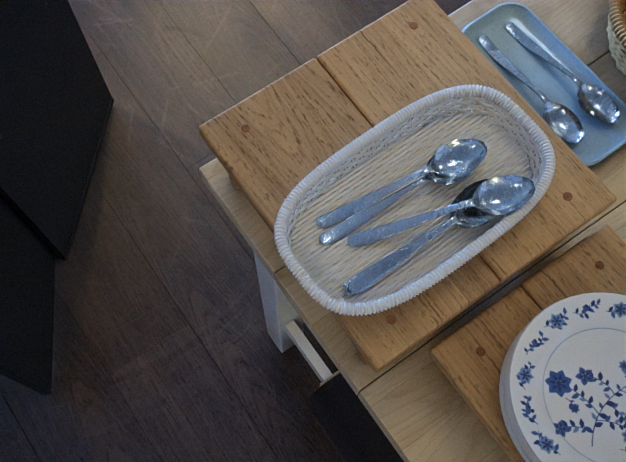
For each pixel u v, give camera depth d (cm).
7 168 130.1
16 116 130.6
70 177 158.6
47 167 146.3
